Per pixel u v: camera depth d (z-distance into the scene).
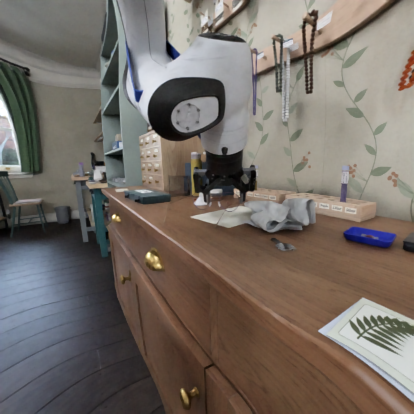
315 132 0.592
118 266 1.086
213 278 0.253
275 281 0.225
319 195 0.567
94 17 2.371
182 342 0.405
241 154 0.427
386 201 0.463
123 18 0.287
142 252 0.667
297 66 0.605
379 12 0.445
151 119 0.293
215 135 0.371
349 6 0.471
